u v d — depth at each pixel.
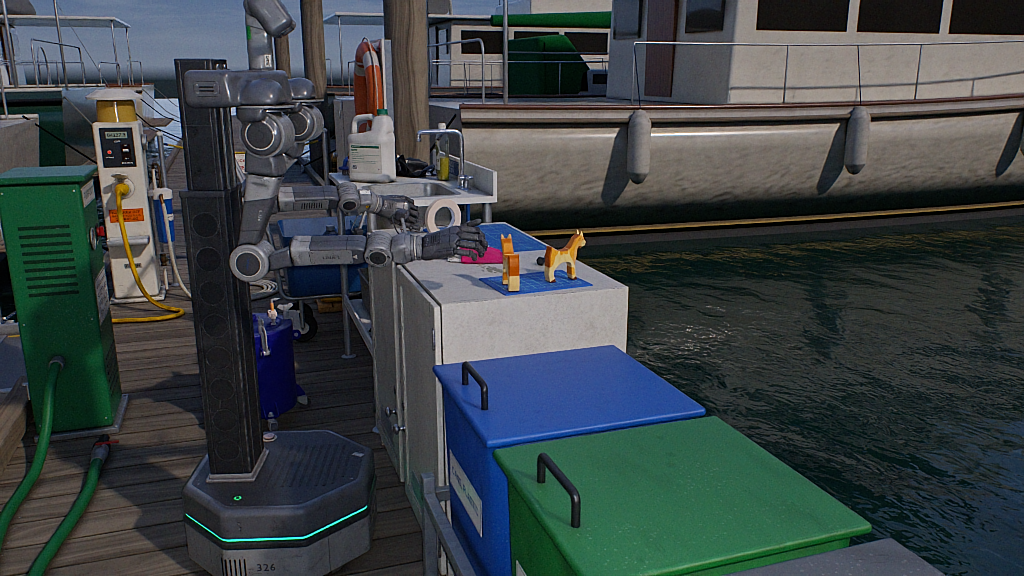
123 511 2.531
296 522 2.069
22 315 2.891
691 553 1.116
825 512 1.220
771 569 1.080
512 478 1.330
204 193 2.002
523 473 1.339
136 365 3.795
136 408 3.308
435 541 1.956
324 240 1.910
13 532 2.415
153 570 2.231
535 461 1.380
